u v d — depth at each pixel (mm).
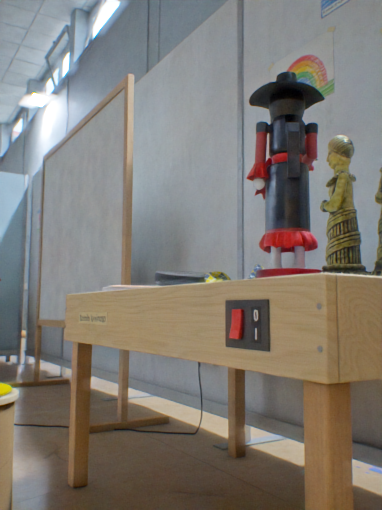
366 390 1360
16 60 9872
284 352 642
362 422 1365
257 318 686
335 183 903
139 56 5851
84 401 1377
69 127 8049
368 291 629
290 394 1607
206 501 1258
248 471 1498
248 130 1881
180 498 1277
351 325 608
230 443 1652
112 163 2294
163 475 1456
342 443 608
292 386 1602
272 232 795
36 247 4468
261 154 823
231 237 1932
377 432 1322
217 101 2075
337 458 601
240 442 1640
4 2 7978
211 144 2095
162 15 5396
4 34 8926
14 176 4647
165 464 1560
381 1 1390
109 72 6656
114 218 2238
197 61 2235
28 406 2494
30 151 10250
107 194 2327
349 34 1485
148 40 5663
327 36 1560
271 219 802
